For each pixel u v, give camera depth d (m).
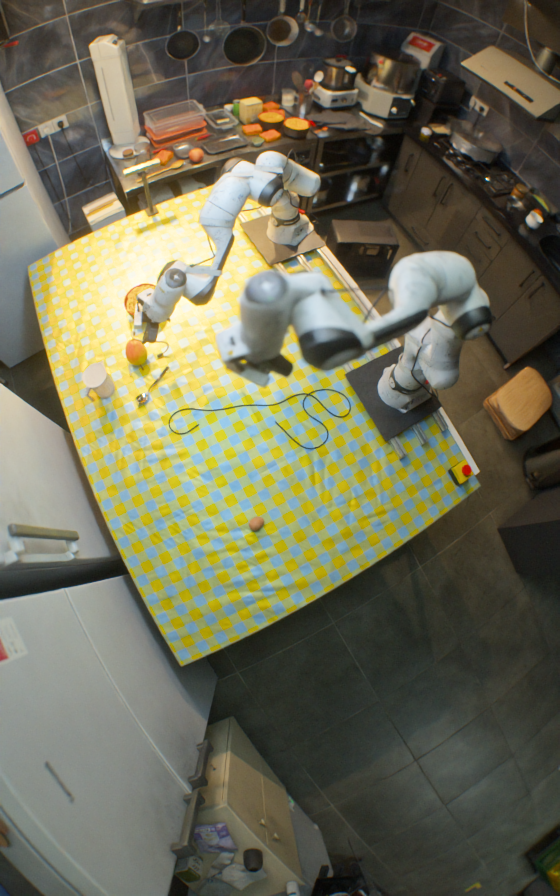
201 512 1.289
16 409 1.109
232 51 1.546
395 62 1.656
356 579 2.012
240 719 1.717
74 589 0.915
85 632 0.836
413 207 2.511
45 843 0.242
